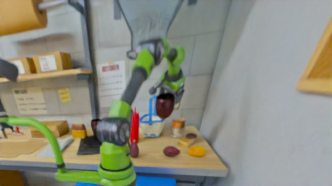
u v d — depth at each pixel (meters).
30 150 1.015
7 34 0.979
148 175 0.784
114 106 0.431
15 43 1.204
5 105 1.513
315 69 0.363
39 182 1.982
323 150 0.342
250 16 0.657
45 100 1.388
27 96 1.408
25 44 1.191
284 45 0.469
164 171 0.710
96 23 1.025
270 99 0.508
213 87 1.002
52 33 1.112
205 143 0.886
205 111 1.116
